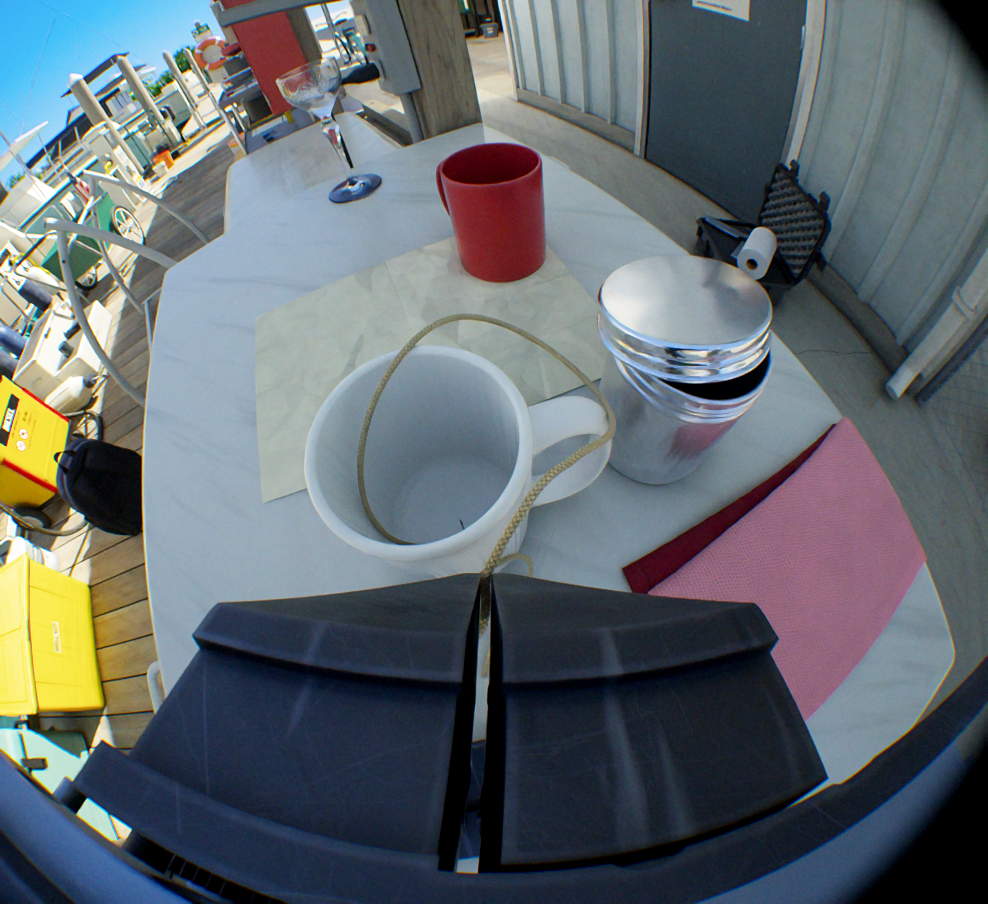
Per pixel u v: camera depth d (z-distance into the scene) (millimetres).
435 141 525
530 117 2332
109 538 1356
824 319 1047
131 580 1226
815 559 152
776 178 975
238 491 290
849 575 137
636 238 327
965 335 679
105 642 1105
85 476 1077
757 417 216
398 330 332
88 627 1116
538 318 303
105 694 986
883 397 820
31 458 1304
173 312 458
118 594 1206
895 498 139
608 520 216
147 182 4497
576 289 310
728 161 1263
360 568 239
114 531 1209
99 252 2255
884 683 90
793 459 194
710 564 176
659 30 1083
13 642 775
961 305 388
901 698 74
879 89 364
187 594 255
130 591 1202
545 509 230
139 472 1331
